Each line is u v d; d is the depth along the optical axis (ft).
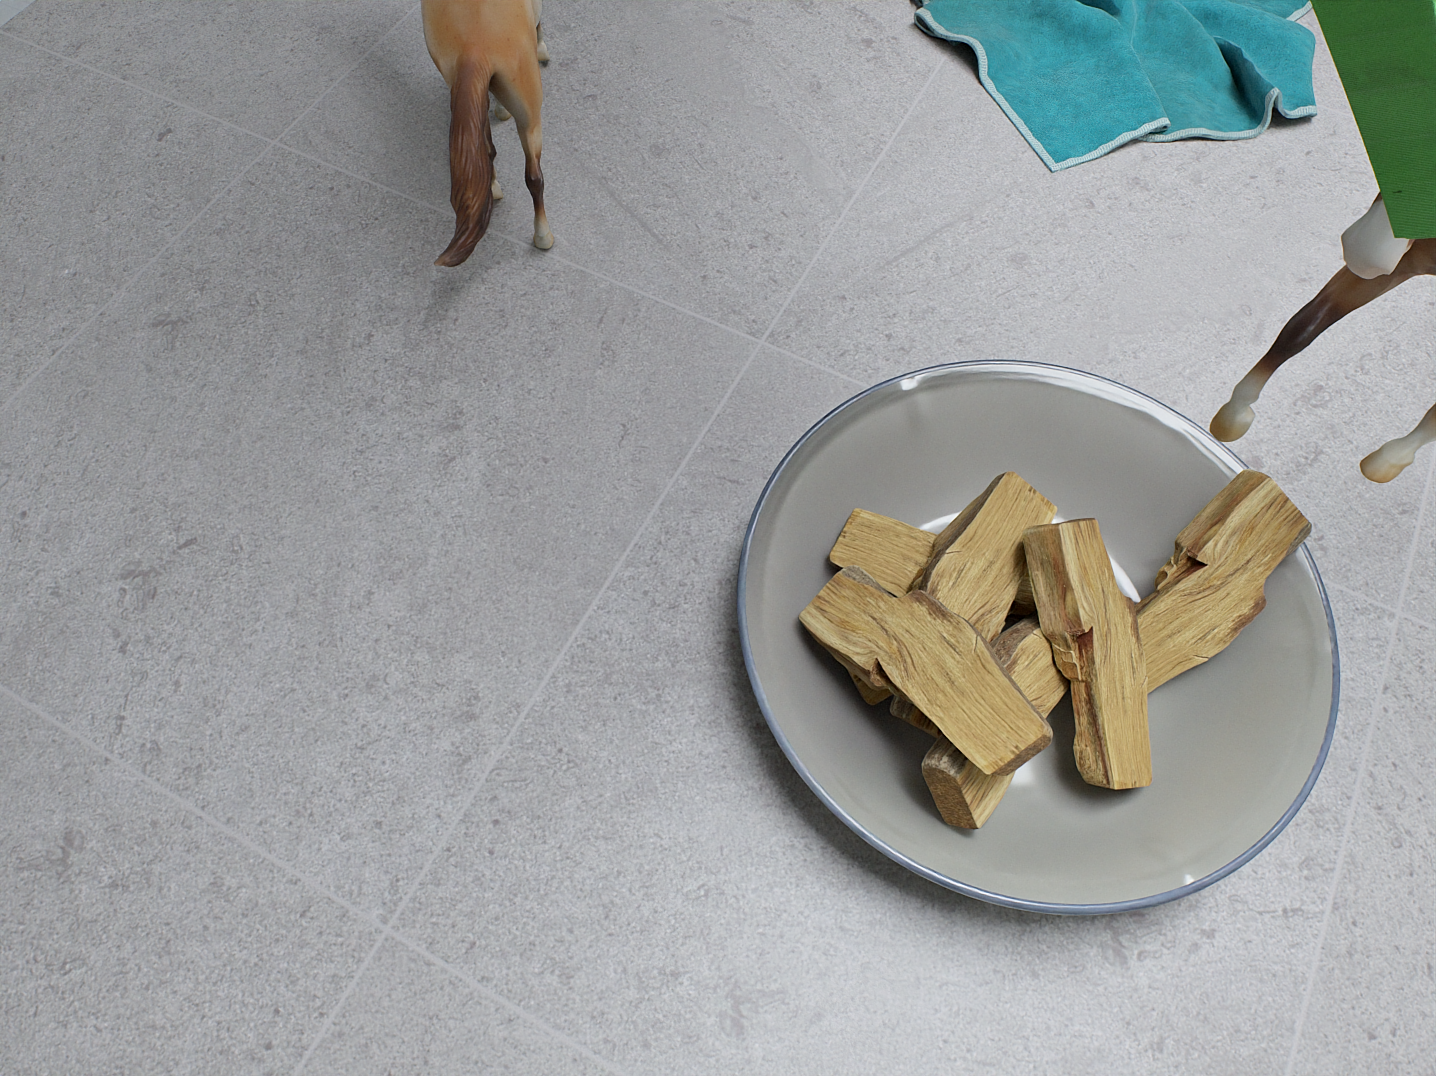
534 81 1.453
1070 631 1.165
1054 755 1.285
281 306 1.655
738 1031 1.160
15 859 1.250
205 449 1.527
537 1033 1.160
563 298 1.658
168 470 1.511
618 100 1.878
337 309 1.651
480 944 1.204
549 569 1.432
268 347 1.616
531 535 1.457
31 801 1.283
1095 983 1.181
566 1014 1.169
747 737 1.319
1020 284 1.669
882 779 1.206
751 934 1.208
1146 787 1.234
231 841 1.260
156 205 1.763
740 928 1.212
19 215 1.755
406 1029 1.162
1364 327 1.627
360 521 1.469
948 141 1.825
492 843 1.258
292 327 1.634
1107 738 1.160
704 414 1.551
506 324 1.634
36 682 1.357
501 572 1.430
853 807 1.116
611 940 1.206
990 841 1.161
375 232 1.729
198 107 1.879
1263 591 1.271
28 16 2.009
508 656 1.372
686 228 1.728
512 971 1.190
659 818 1.272
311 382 1.583
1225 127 1.830
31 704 1.343
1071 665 1.182
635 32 1.969
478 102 1.390
